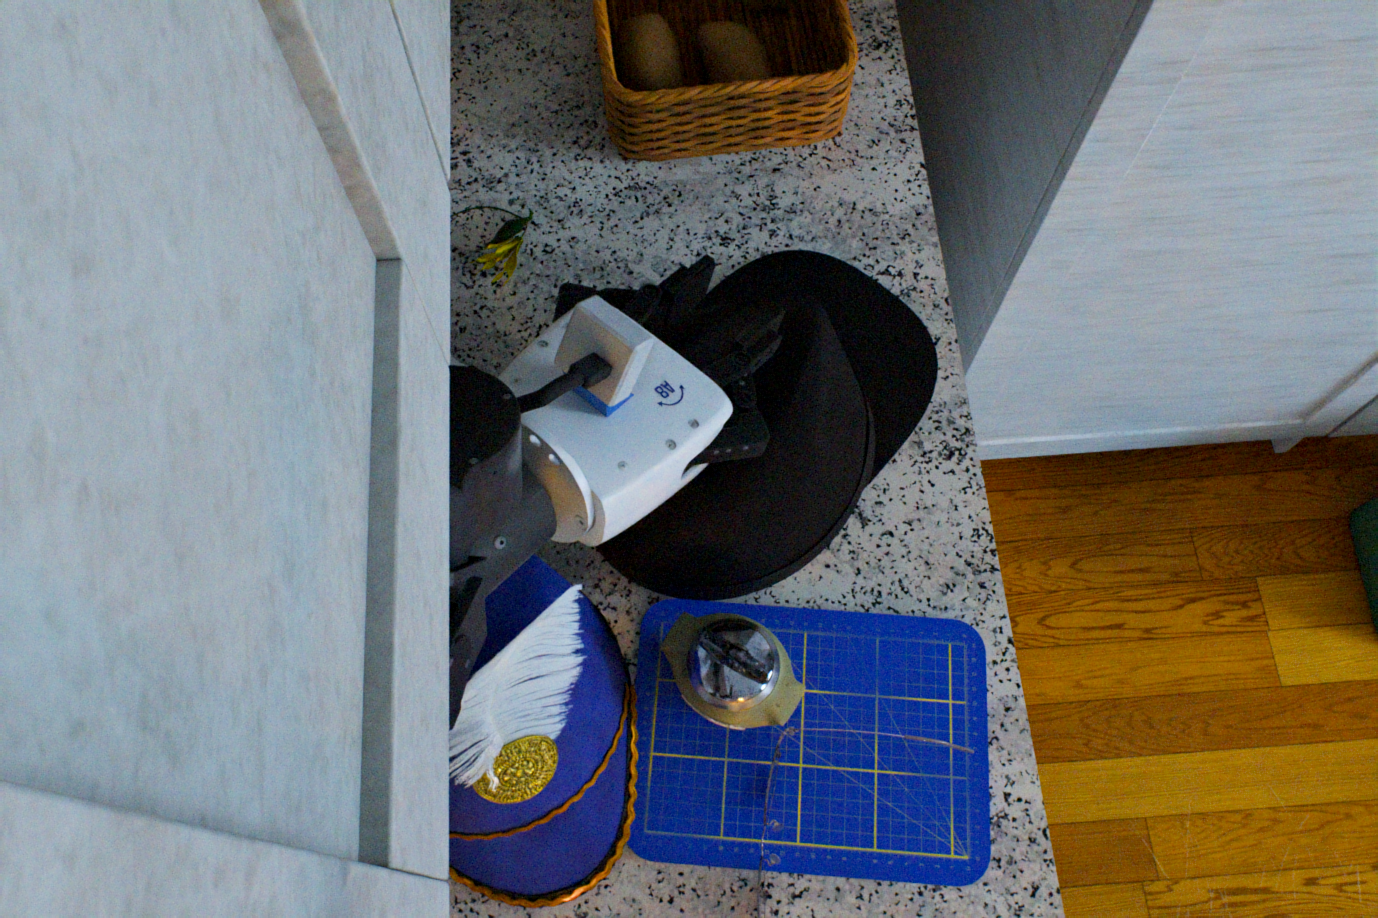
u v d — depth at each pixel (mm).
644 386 573
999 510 1824
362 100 290
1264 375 1542
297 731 230
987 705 803
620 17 1027
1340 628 1748
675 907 755
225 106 214
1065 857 1628
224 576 197
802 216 955
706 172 972
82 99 158
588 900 757
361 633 284
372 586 292
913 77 1612
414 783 296
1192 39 917
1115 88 965
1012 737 794
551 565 843
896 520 854
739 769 784
